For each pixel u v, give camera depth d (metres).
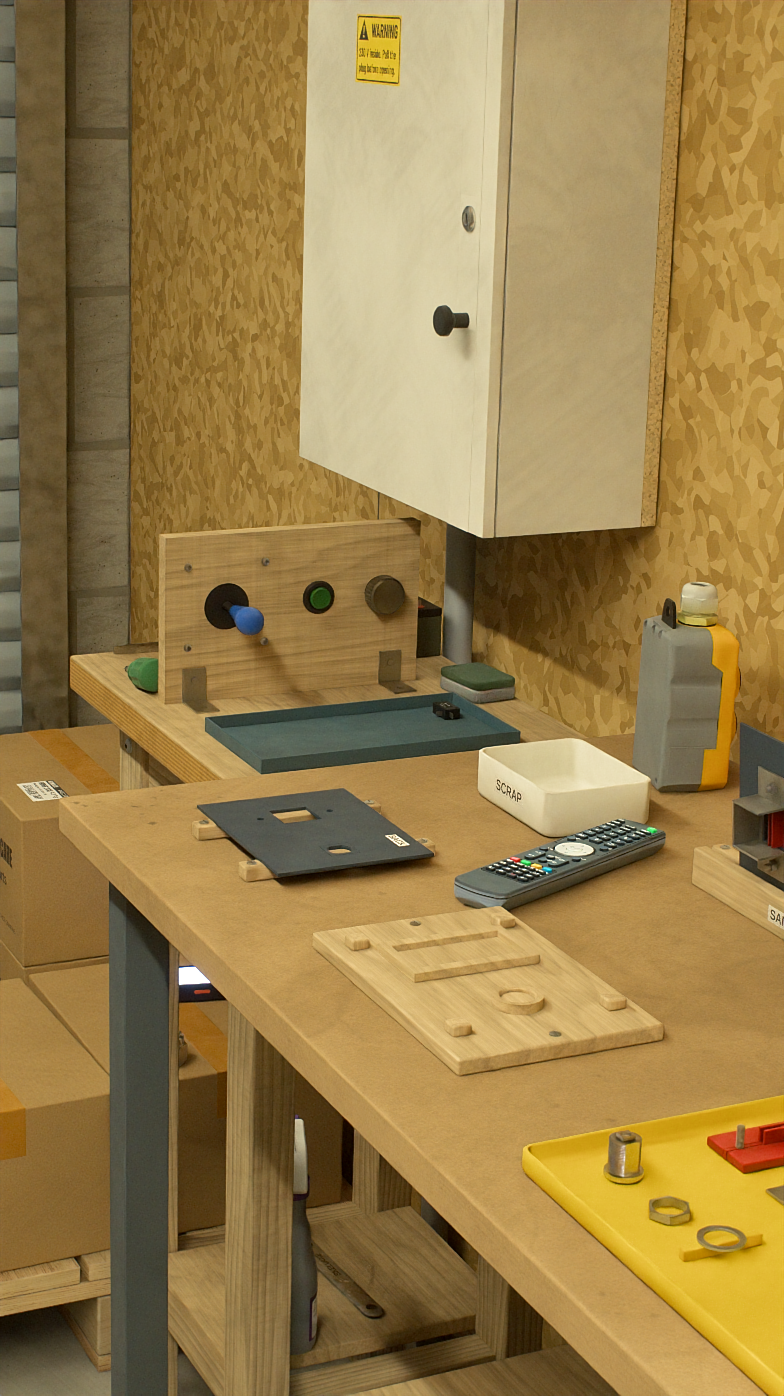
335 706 2.320
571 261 2.146
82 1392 2.770
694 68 2.131
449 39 2.149
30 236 3.371
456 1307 2.539
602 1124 1.452
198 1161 2.827
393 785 2.067
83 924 3.106
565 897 1.820
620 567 2.329
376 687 2.432
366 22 2.299
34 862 3.053
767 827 1.774
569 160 2.119
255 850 1.855
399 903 1.798
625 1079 1.514
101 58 3.418
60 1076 2.782
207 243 3.232
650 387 2.216
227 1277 2.370
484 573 2.589
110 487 3.595
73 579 3.608
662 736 2.050
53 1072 2.791
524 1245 1.307
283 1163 2.292
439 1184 1.393
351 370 2.405
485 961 1.644
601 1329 1.231
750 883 1.781
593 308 2.168
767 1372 1.165
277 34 2.956
